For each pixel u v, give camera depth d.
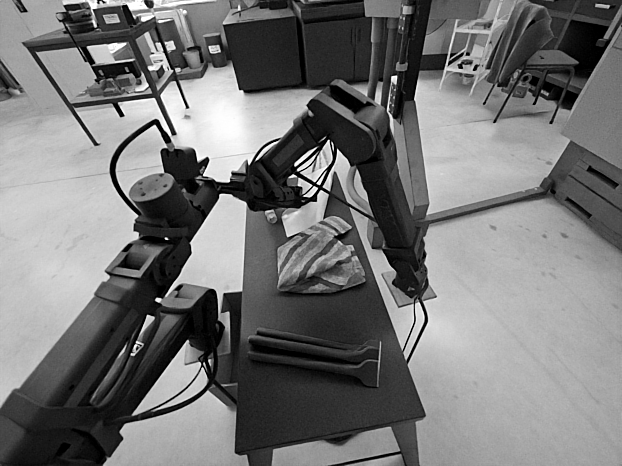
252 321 0.596
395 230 0.496
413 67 1.224
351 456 0.880
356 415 0.461
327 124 0.398
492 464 0.842
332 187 0.915
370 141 0.385
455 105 2.688
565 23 2.306
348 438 0.913
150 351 0.397
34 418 0.256
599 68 1.266
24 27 2.772
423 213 1.408
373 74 1.541
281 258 0.681
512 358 1.048
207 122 2.845
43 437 0.263
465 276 1.318
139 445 0.942
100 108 3.376
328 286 0.615
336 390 0.490
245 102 3.170
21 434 0.251
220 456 0.904
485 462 0.846
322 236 0.706
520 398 0.956
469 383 0.999
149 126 0.377
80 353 0.296
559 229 1.480
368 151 0.397
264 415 0.471
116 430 0.333
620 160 1.240
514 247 1.418
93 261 1.570
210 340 0.505
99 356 0.311
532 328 1.121
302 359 0.512
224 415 0.986
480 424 0.913
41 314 1.344
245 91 3.367
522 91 2.657
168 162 0.425
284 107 2.976
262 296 0.638
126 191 2.051
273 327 0.582
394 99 1.301
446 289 1.276
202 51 4.466
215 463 0.893
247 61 3.038
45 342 1.238
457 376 1.018
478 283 1.286
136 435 0.963
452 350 1.084
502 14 3.623
